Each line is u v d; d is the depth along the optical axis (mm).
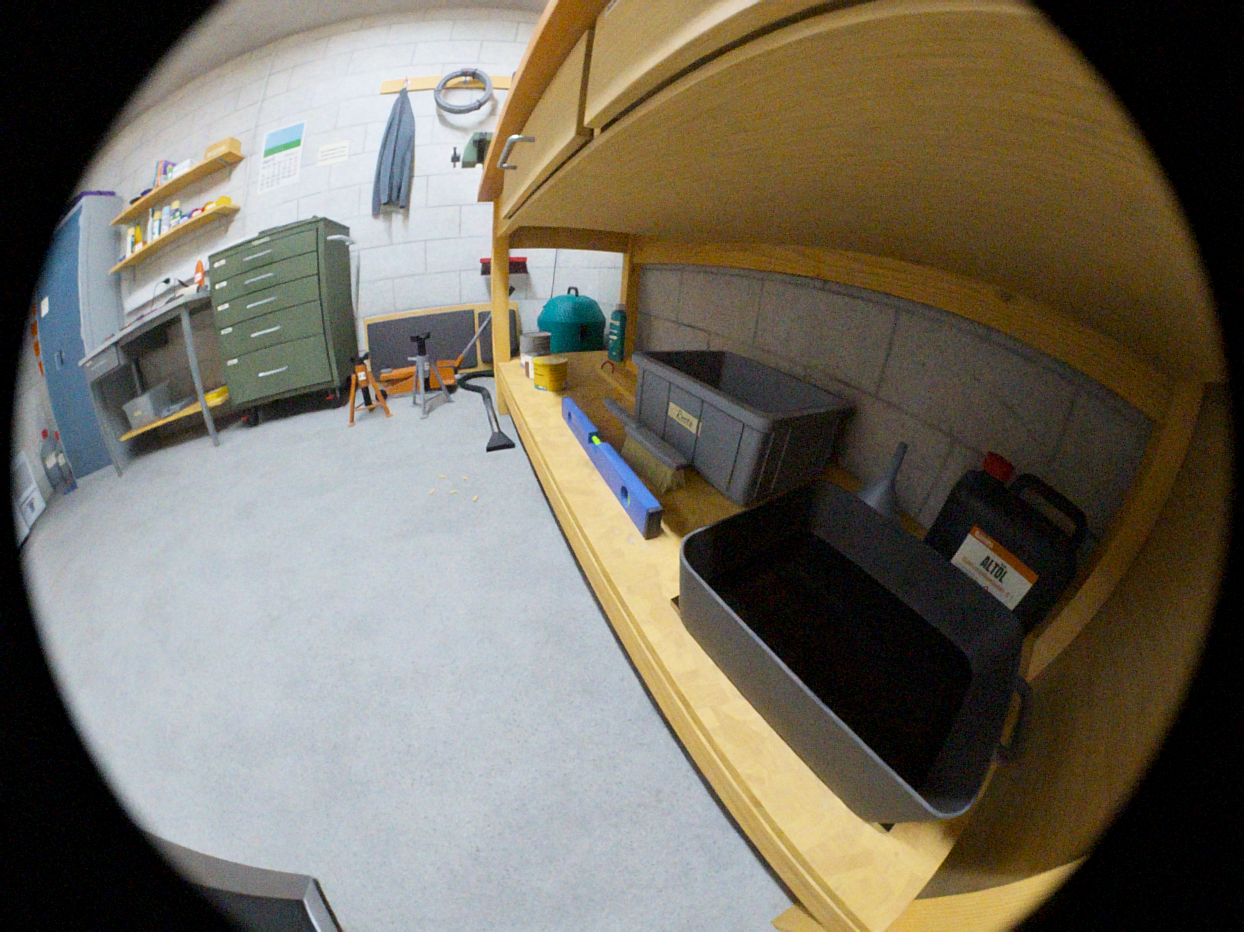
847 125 118
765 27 67
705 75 109
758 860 216
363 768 267
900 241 321
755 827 180
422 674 439
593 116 194
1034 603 206
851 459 698
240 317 841
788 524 458
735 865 215
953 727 178
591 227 766
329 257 1031
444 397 1511
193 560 426
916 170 132
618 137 213
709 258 882
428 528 751
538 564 699
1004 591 254
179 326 791
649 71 123
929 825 103
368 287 1456
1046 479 289
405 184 1195
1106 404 161
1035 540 220
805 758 202
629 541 471
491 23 809
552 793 313
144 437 761
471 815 260
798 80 91
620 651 536
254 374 996
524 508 858
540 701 440
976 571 299
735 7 57
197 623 306
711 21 71
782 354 833
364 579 581
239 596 423
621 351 1312
